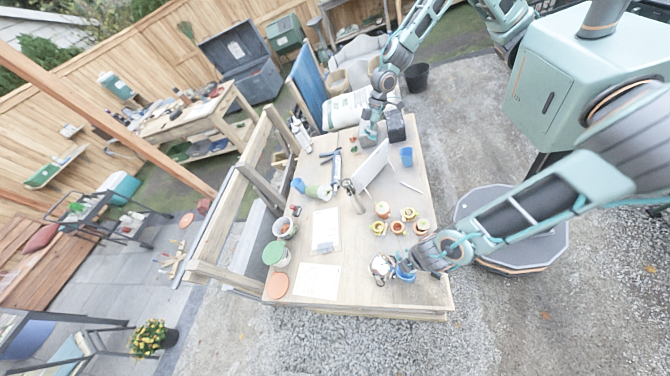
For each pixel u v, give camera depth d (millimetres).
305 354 1462
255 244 1282
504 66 2408
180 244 2562
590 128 244
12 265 2947
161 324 1778
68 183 3535
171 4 4374
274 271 1031
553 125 578
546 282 1234
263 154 3147
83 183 3699
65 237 3045
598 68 453
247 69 4243
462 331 1242
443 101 2428
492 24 660
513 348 1129
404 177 1091
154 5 5236
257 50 4055
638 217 1258
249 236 1308
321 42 4341
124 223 2951
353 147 1335
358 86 2268
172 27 4734
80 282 2922
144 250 2821
